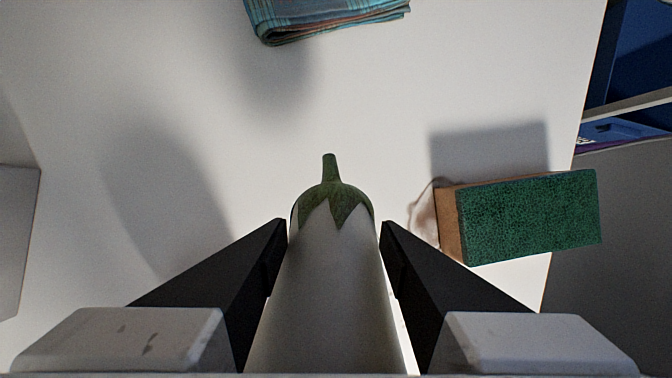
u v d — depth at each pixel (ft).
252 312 0.211
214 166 0.713
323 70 0.737
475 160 0.806
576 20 0.825
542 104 0.825
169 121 0.694
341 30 0.738
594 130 2.110
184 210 0.709
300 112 0.734
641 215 1.284
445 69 0.780
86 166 0.675
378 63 0.755
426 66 0.773
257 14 0.636
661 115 1.994
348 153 0.756
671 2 1.910
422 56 0.770
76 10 0.656
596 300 1.397
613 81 2.374
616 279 1.341
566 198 0.676
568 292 1.524
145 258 0.702
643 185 1.280
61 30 0.654
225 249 0.237
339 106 0.747
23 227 0.644
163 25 0.681
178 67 0.690
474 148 0.804
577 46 0.830
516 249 0.664
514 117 0.815
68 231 0.677
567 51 0.827
